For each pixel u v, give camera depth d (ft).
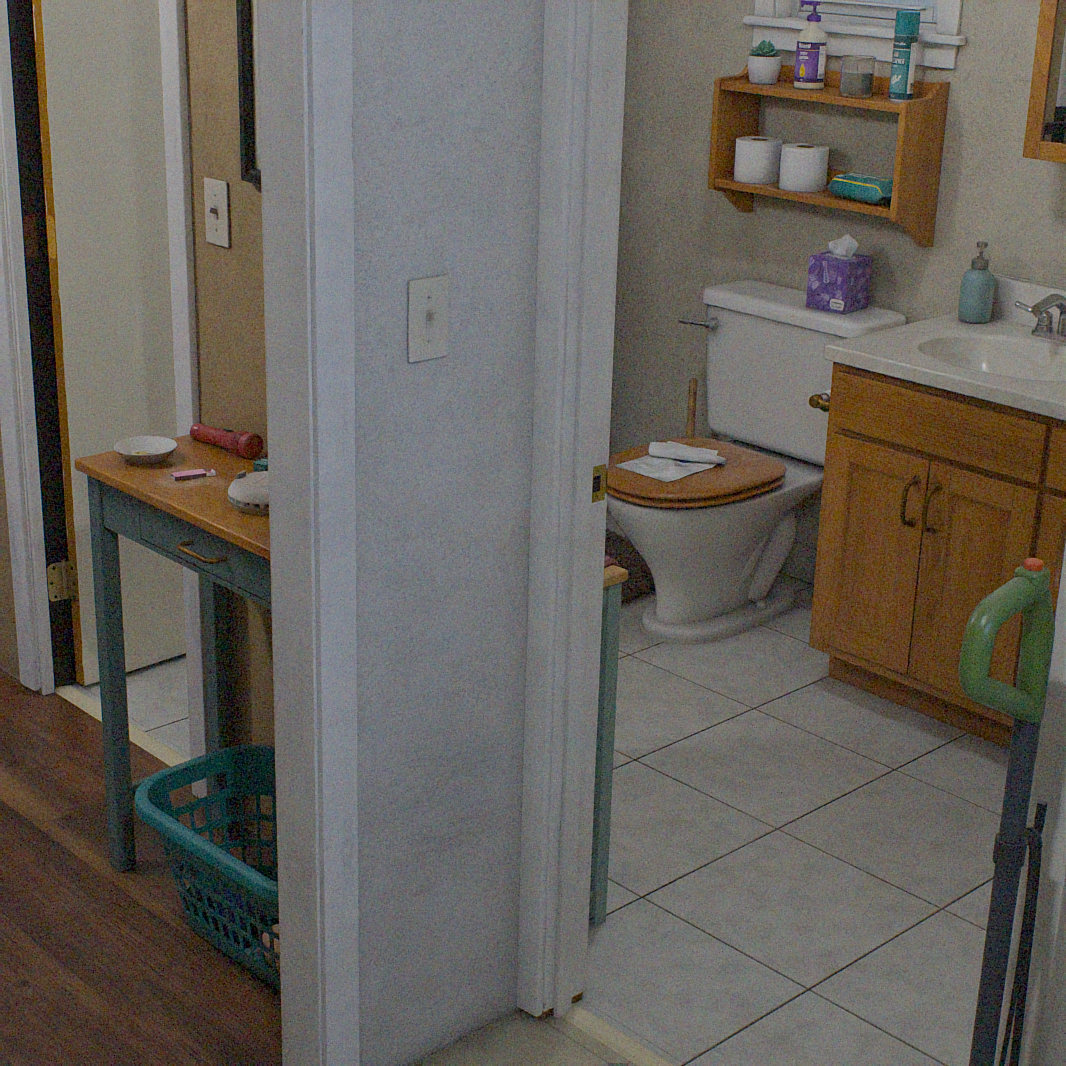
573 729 9.275
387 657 8.509
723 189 15.223
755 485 14.114
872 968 10.379
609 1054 9.562
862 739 13.127
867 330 14.186
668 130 16.060
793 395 14.821
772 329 14.809
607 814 10.503
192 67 10.278
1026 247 13.714
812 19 14.285
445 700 8.858
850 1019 9.911
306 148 7.413
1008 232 13.798
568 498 8.832
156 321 13.141
